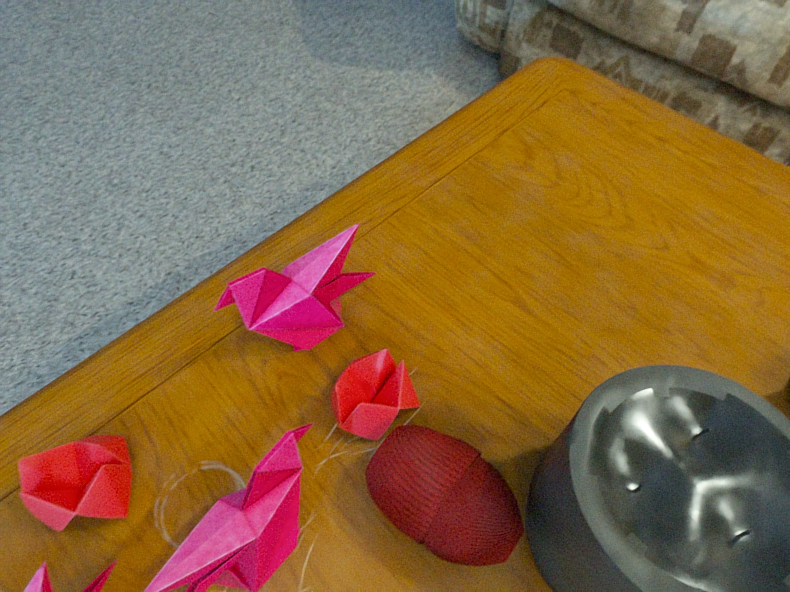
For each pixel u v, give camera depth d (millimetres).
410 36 1655
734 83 1059
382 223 594
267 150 1357
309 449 452
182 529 415
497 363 500
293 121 1422
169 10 1716
